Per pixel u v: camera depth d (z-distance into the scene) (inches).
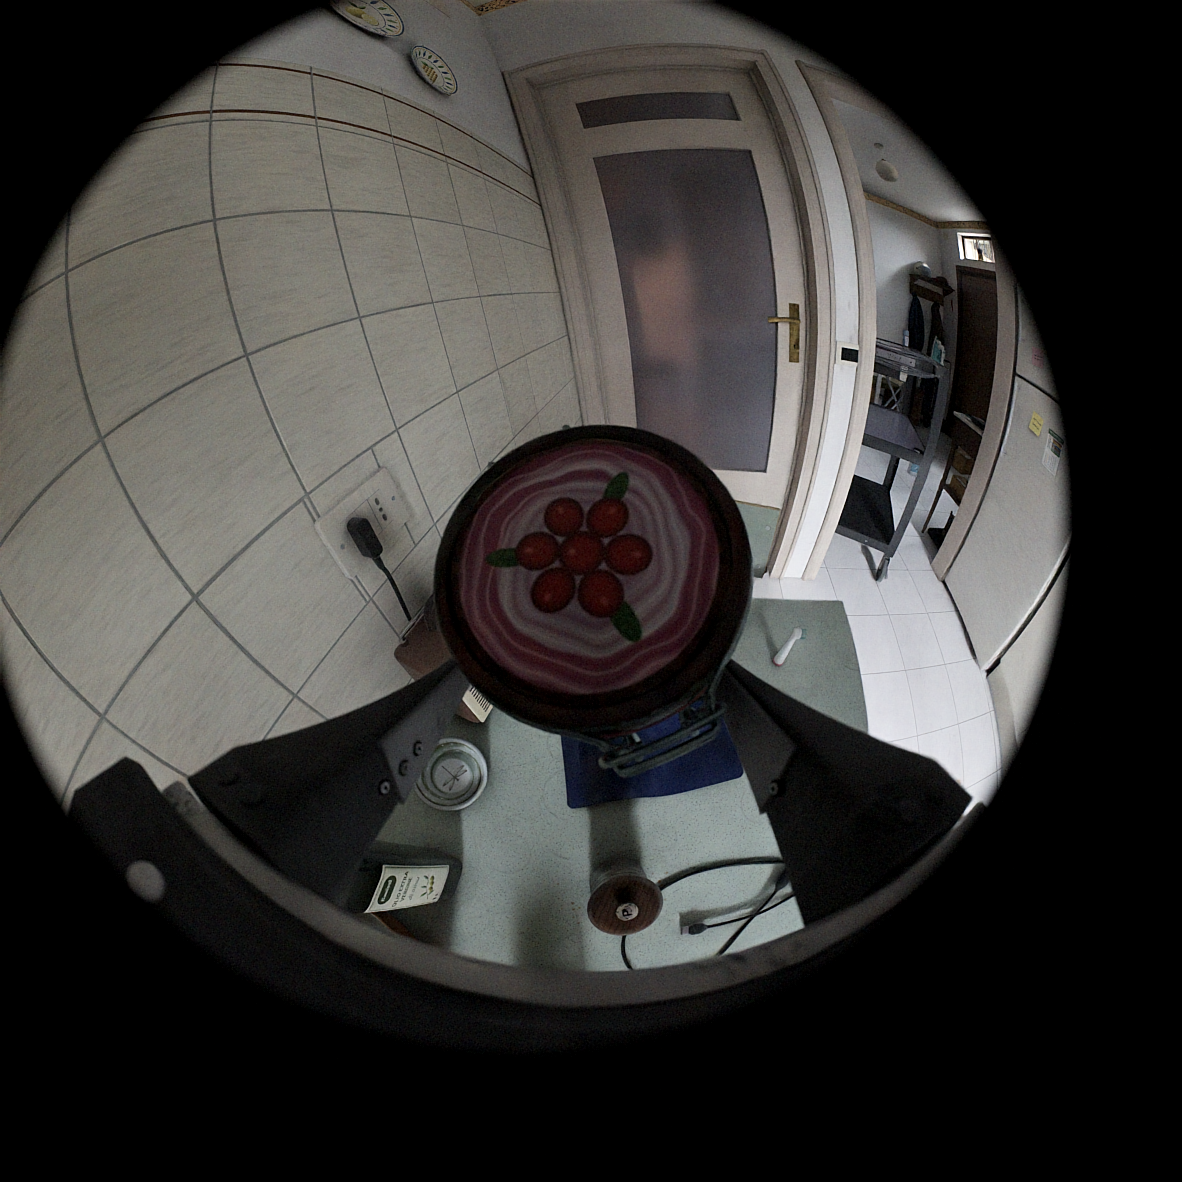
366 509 13.93
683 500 2.80
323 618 12.12
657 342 39.90
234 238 5.92
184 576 6.73
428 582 18.68
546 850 8.98
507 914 6.49
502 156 20.66
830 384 28.57
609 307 38.85
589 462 3.32
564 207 29.79
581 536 2.97
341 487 12.95
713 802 8.91
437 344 17.76
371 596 14.74
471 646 2.79
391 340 14.50
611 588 2.66
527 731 14.10
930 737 13.38
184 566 6.76
